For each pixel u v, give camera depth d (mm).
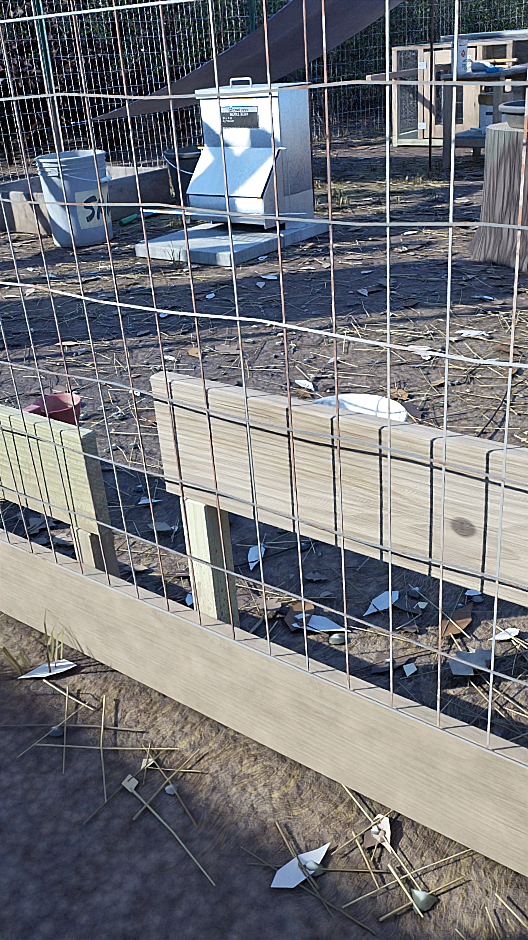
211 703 1057
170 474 964
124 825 942
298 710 956
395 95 5949
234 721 1042
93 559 1132
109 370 2290
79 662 1202
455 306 2554
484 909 820
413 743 862
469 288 2738
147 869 889
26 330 2660
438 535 767
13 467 1165
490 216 2958
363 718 894
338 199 4359
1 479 1198
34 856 913
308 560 1395
